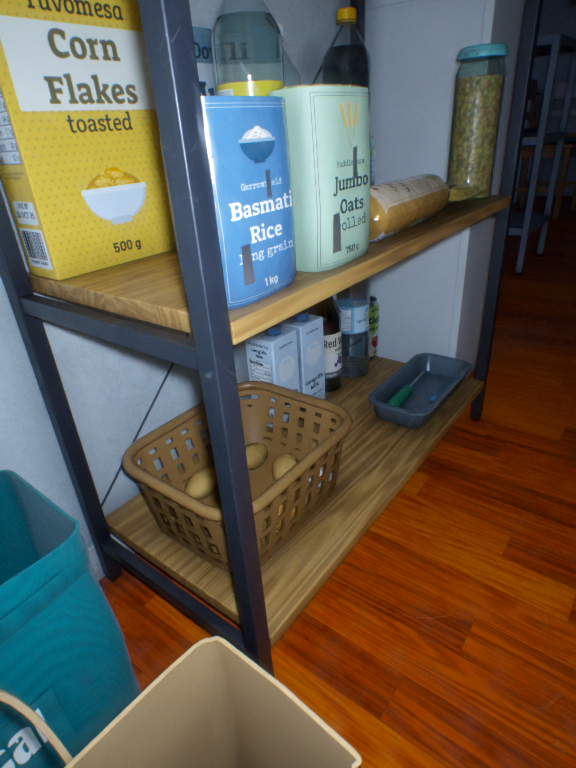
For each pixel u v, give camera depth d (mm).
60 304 521
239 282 397
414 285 1186
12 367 605
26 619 389
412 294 1199
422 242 628
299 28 856
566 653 633
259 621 530
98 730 467
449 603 709
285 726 325
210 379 387
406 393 998
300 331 918
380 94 1052
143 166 576
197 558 673
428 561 779
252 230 395
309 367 970
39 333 587
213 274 350
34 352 588
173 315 421
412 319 1227
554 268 2196
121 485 788
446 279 1130
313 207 462
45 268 539
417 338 1241
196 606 628
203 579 641
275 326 883
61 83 484
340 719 580
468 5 893
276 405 843
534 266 2245
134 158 565
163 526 698
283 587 621
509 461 992
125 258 588
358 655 648
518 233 2070
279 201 413
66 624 421
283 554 670
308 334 938
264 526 716
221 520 562
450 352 1199
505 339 1533
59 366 654
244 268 397
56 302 528
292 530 689
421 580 748
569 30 3516
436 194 671
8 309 584
